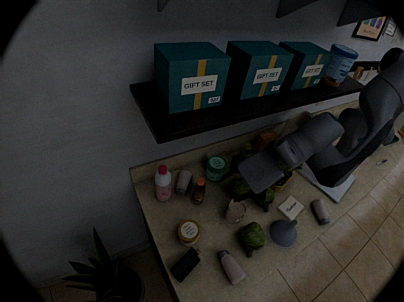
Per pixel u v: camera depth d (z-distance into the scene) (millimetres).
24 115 449
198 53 435
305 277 1464
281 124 1145
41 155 549
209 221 777
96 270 858
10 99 404
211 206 824
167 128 439
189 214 786
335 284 1436
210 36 570
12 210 613
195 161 961
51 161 581
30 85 414
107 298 729
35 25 339
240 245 727
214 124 479
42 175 596
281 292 1371
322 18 733
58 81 445
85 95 505
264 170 536
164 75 430
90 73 474
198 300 583
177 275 569
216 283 625
